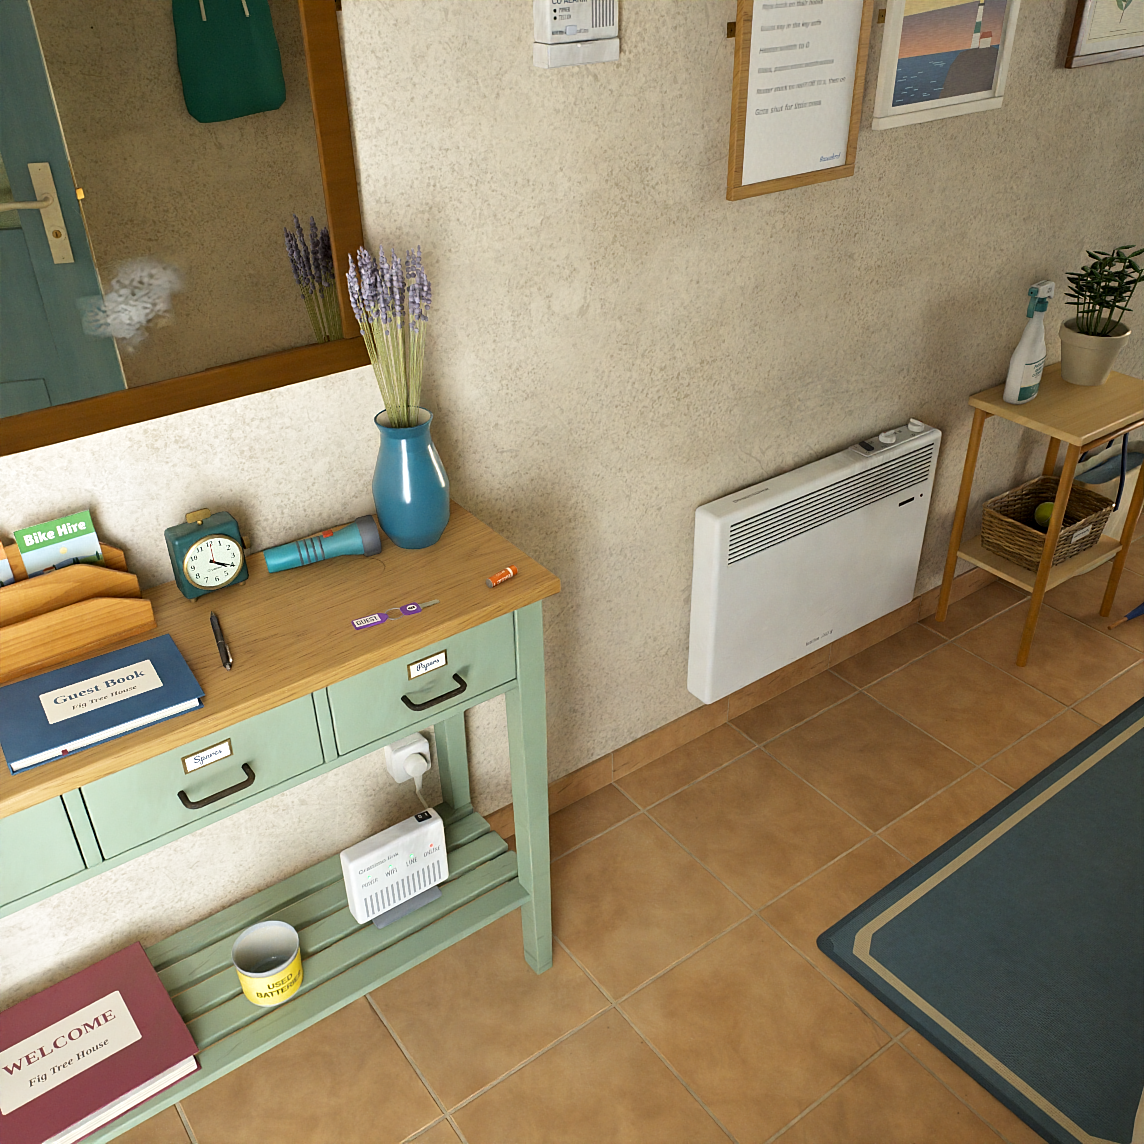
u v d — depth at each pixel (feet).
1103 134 8.031
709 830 7.370
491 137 5.119
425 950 5.768
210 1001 5.524
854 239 6.910
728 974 6.401
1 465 4.443
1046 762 7.900
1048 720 8.300
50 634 4.451
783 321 6.840
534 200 5.400
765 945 6.572
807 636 7.949
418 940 5.823
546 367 5.882
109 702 4.207
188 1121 5.689
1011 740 8.105
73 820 4.137
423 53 4.759
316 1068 5.928
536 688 5.344
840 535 7.654
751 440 7.139
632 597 7.096
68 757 4.035
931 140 6.947
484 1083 5.841
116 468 4.726
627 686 7.455
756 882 6.984
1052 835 7.280
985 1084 5.801
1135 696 8.523
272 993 5.437
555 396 6.004
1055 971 6.382
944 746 8.056
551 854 7.204
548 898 6.140
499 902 6.033
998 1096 5.744
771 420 7.174
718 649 7.366
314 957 5.740
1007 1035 6.035
